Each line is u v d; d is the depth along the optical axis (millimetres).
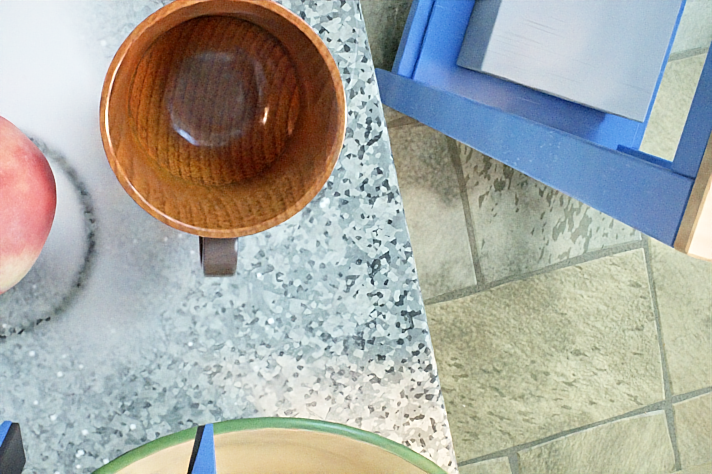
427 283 1499
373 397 551
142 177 431
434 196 1476
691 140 600
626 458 1608
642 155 1278
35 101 494
